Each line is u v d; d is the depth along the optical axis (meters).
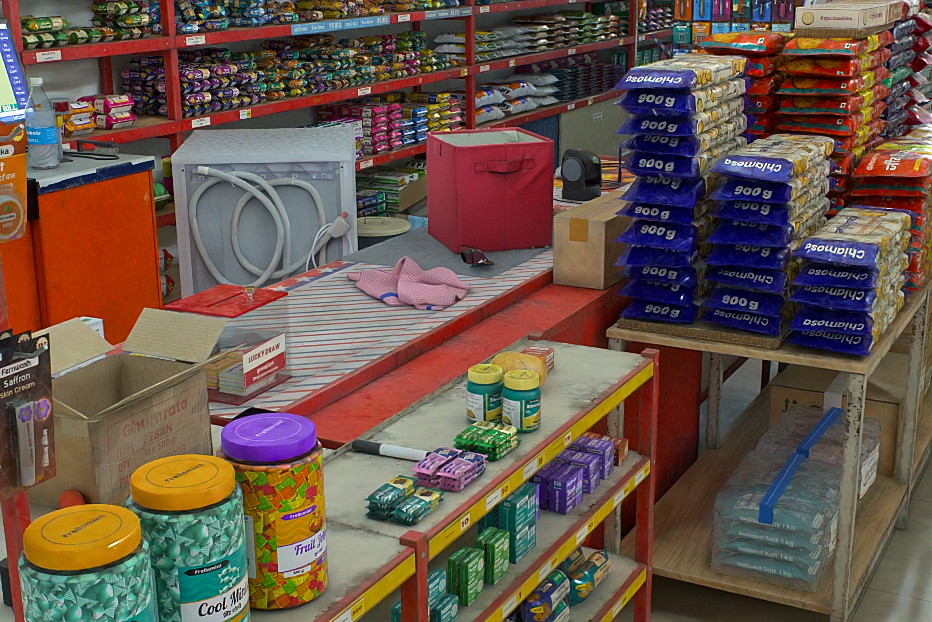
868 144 3.368
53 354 1.977
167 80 4.941
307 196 4.375
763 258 2.749
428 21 7.299
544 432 2.060
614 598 2.407
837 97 3.148
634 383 2.336
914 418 3.411
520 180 3.292
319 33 6.382
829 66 3.102
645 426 2.463
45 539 1.235
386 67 6.294
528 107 7.815
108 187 3.833
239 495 1.390
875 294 2.680
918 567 3.297
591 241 2.946
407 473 1.906
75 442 1.784
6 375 1.179
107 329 3.906
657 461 3.455
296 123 6.309
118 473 1.825
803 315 2.749
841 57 3.096
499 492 1.877
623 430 2.991
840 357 2.700
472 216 3.276
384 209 6.453
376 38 6.443
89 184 3.763
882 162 3.128
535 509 2.096
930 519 3.568
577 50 8.229
